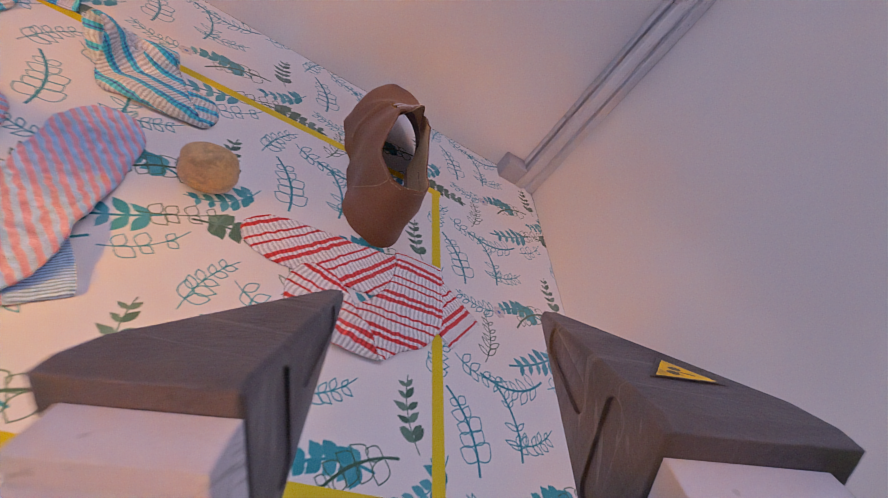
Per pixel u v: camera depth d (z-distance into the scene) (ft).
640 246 1.710
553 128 2.402
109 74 1.315
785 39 1.491
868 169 1.135
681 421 0.180
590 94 2.227
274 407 0.207
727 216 1.434
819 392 1.050
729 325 1.296
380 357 1.206
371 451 1.053
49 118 1.125
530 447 1.340
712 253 1.431
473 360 1.442
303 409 0.265
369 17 1.994
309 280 1.247
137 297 0.979
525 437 1.354
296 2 1.945
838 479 0.182
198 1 1.906
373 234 1.494
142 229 1.088
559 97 2.287
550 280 2.067
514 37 2.067
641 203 1.791
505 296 1.777
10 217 0.888
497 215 2.187
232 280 1.137
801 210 1.240
